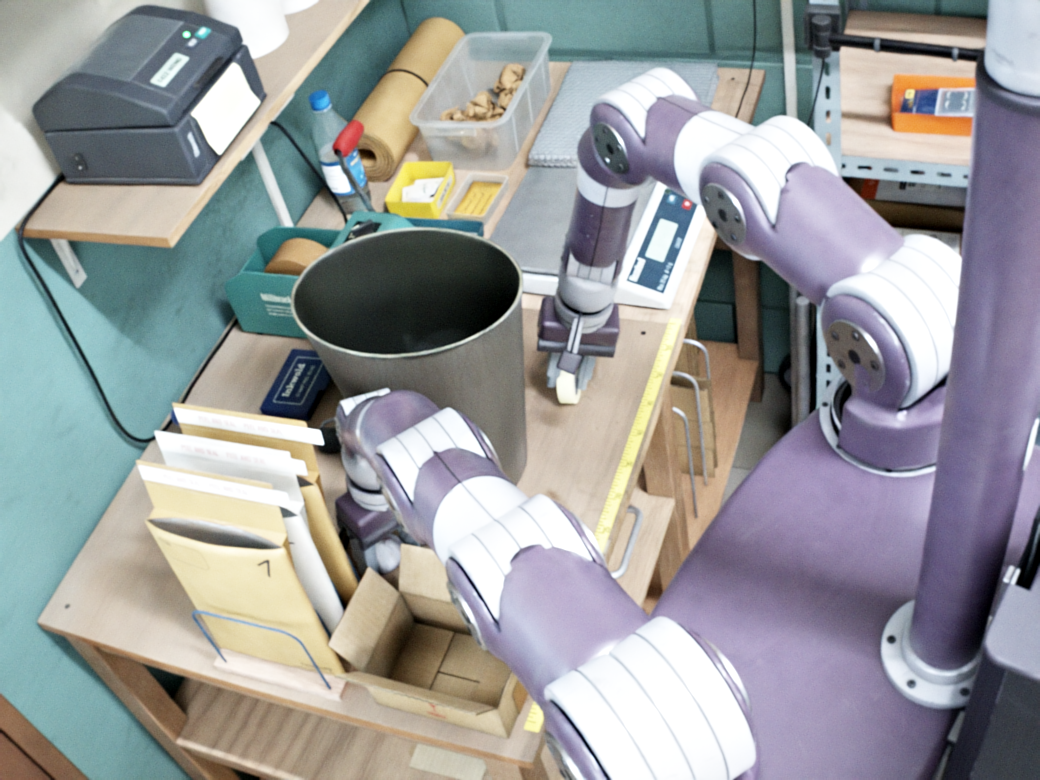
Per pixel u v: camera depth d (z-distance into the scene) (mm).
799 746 733
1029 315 495
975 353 526
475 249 1281
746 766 631
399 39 2140
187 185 1275
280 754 1571
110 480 1525
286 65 1427
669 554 1865
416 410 944
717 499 2151
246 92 1317
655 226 1630
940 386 818
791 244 848
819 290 841
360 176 1819
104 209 1279
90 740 1526
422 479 858
